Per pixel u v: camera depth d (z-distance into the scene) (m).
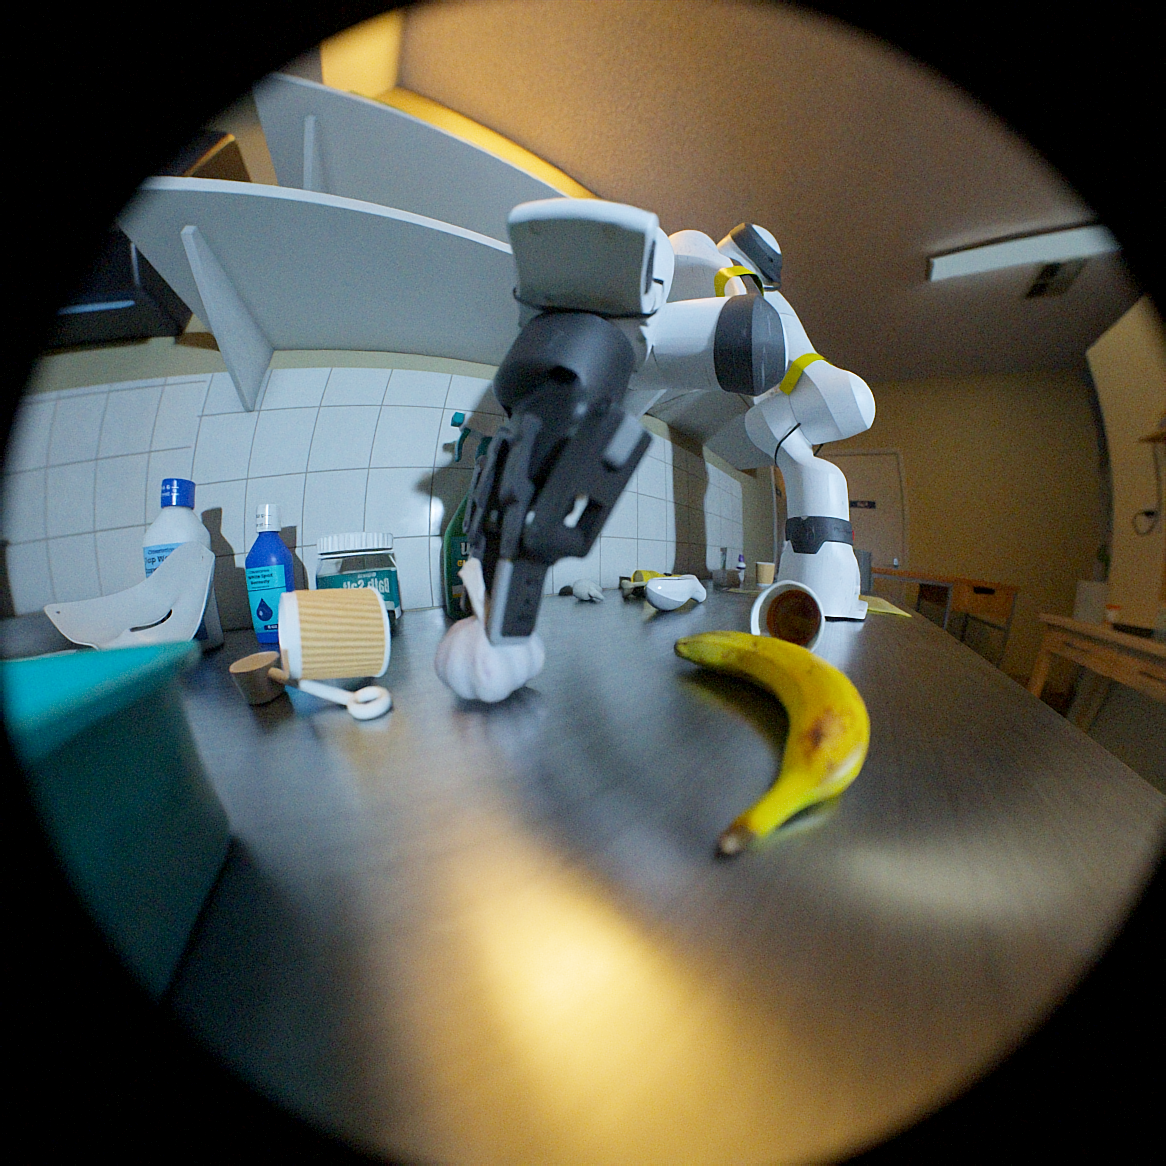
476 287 0.142
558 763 0.082
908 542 1.097
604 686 0.146
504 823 0.051
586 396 0.088
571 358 0.082
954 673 0.073
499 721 0.105
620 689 0.142
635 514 0.576
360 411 0.200
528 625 0.108
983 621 0.447
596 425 0.071
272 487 0.133
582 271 0.055
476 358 0.286
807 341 0.203
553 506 0.080
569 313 0.076
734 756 0.080
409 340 0.191
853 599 0.279
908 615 0.236
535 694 0.133
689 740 0.094
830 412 0.215
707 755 0.083
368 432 0.219
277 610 0.119
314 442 0.164
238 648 0.080
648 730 0.104
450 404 0.292
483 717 0.106
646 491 0.591
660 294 0.098
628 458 0.084
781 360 0.116
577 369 0.084
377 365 0.192
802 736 0.061
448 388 0.281
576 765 0.082
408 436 0.264
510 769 0.075
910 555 1.101
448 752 0.077
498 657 0.109
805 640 0.179
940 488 0.781
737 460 0.833
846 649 0.164
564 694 0.135
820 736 0.055
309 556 0.193
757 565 0.635
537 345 0.078
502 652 0.112
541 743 0.093
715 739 0.093
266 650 0.099
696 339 0.129
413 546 0.304
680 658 0.185
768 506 1.251
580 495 0.479
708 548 0.801
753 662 0.127
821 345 0.899
